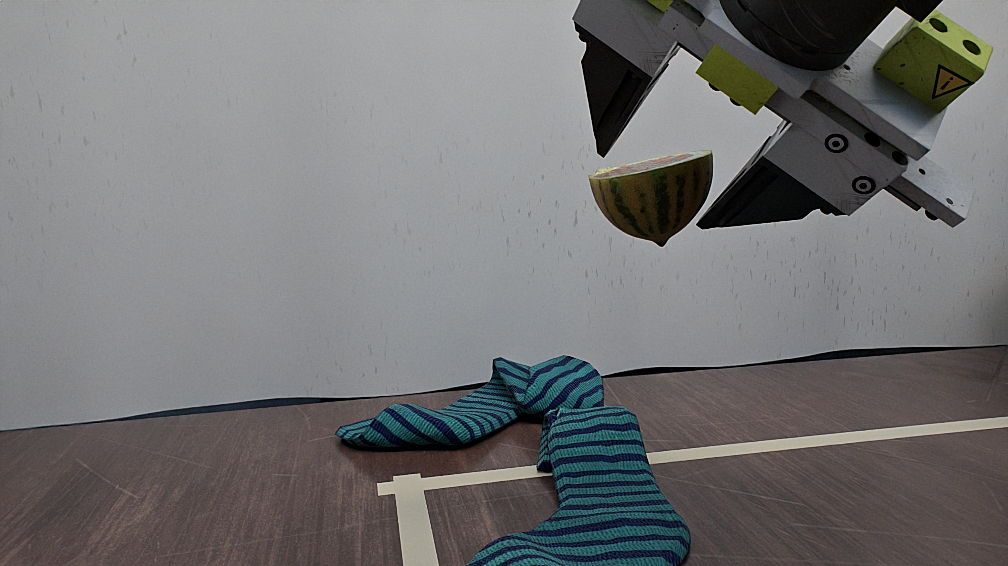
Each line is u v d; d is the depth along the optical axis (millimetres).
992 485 426
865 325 723
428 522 391
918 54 265
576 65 599
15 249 537
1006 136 695
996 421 525
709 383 624
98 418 567
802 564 346
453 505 411
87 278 550
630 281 654
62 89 528
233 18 554
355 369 603
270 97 568
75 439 530
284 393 611
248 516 405
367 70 565
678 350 674
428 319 609
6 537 392
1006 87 686
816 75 263
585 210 620
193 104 556
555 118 604
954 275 717
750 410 556
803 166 291
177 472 466
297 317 599
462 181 605
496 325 635
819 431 511
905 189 285
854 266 710
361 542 373
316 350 603
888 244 709
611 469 428
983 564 345
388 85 570
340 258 587
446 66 585
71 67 527
